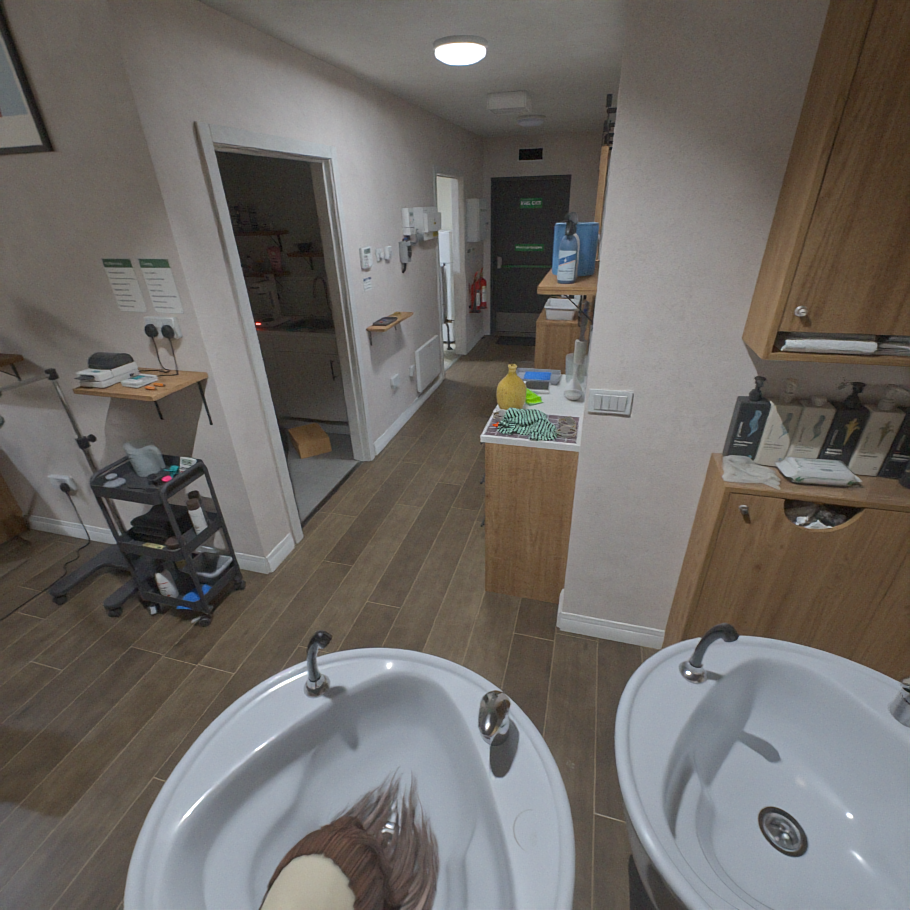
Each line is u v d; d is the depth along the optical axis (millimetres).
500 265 6727
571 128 5422
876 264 1118
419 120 3985
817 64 1124
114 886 1429
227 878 772
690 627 1762
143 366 2172
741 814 928
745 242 1350
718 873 799
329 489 3389
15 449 2729
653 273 1448
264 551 2572
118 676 2072
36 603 2471
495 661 2092
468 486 3378
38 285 2112
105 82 1616
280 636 2243
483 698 829
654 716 884
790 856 872
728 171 1286
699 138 1269
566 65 2837
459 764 933
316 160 2721
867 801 896
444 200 6459
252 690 937
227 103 2003
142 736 1833
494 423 2154
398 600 2427
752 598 1627
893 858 820
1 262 2107
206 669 2092
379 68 2791
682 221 1366
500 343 6701
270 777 881
